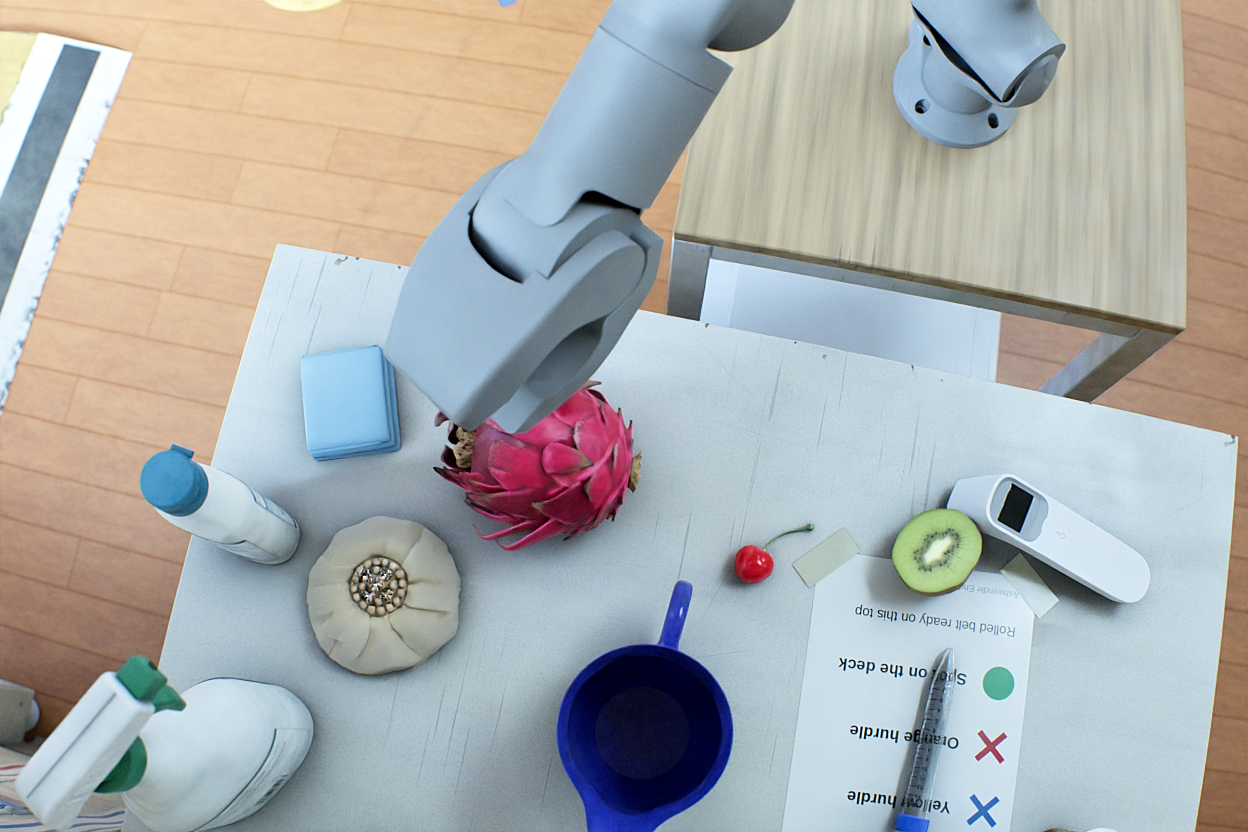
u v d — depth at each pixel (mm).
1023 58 787
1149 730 723
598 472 691
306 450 778
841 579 752
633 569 755
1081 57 936
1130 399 1589
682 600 652
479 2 1764
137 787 549
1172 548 754
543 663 741
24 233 1658
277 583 755
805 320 1358
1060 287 881
